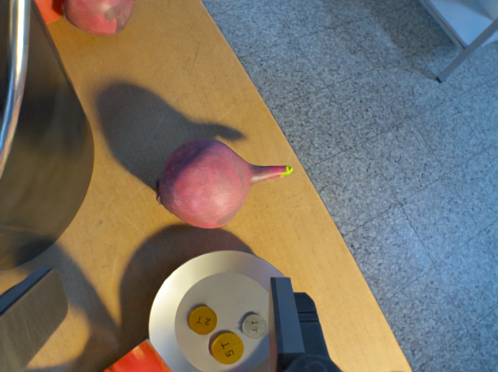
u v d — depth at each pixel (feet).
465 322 3.670
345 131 4.305
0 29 0.388
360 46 4.780
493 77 4.880
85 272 0.857
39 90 0.527
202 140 0.787
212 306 0.847
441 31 5.077
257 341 0.829
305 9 4.923
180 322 0.829
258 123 1.026
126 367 0.513
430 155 4.312
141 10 1.136
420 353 3.531
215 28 1.129
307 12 4.905
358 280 0.906
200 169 0.719
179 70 1.064
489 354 3.571
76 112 0.766
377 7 5.094
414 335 3.591
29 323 0.291
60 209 0.775
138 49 1.081
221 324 0.835
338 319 0.871
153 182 0.947
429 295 3.743
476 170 4.311
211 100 1.038
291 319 0.267
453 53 4.946
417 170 4.225
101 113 0.999
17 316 0.275
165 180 0.759
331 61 4.638
